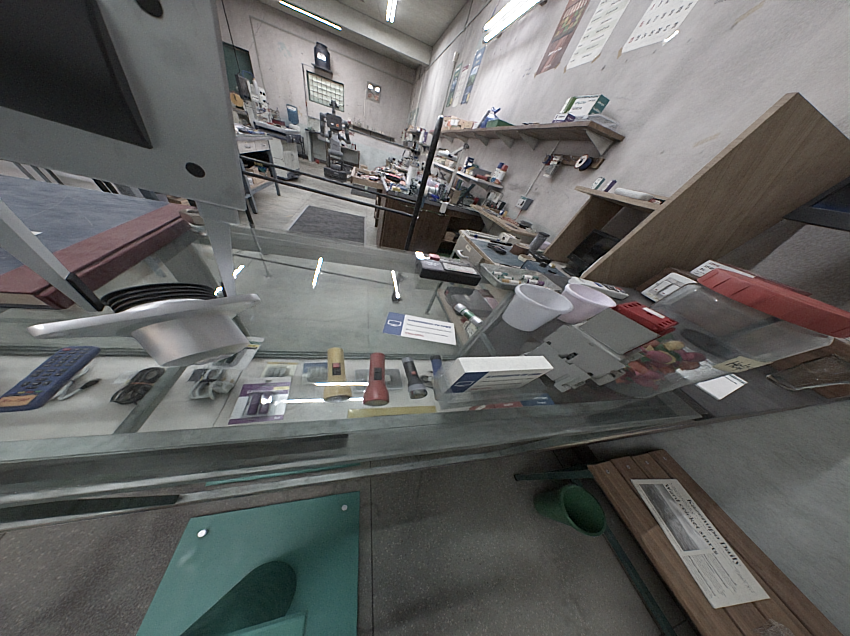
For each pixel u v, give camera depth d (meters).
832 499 0.539
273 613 0.427
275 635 0.165
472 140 2.456
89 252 0.205
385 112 6.278
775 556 0.606
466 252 1.137
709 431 0.729
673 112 0.860
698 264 0.733
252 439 0.152
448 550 0.741
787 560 0.589
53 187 0.279
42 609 0.499
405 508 0.800
